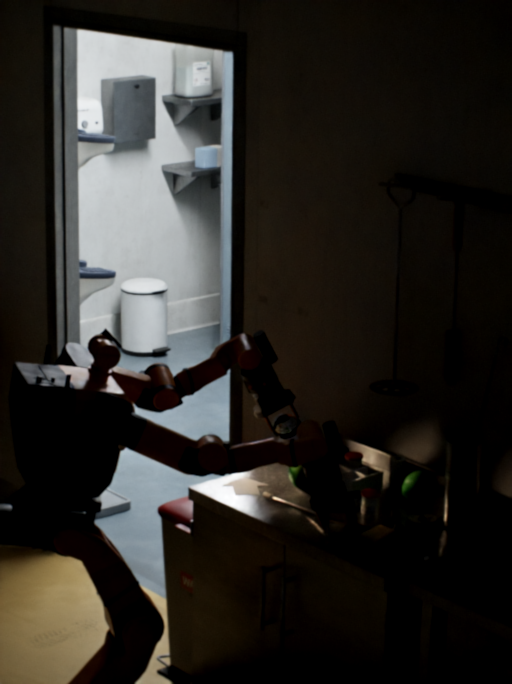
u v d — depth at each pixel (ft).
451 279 15.628
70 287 20.921
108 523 22.710
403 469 15.989
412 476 15.438
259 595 15.470
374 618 14.275
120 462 24.925
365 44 15.961
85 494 14.862
